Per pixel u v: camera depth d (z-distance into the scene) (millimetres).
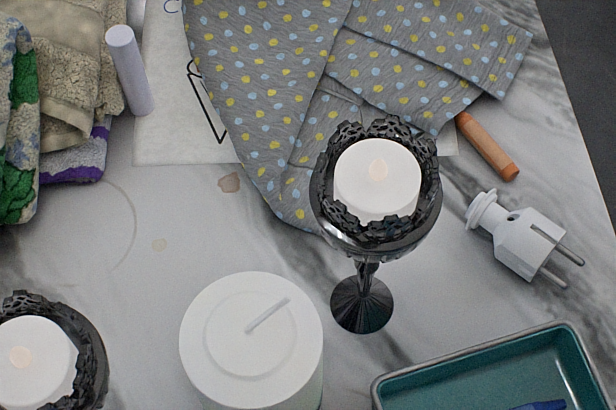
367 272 429
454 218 511
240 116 524
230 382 316
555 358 465
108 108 514
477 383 459
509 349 450
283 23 561
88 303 485
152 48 572
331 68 549
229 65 540
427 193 364
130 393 460
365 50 553
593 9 1546
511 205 515
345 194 349
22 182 490
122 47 482
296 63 546
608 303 484
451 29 565
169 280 492
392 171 354
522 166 527
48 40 493
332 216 354
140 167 528
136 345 473
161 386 462
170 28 580
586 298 486
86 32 495
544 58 567
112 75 515
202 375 318
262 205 515
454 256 499
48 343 320
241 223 509
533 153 532
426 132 539
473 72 544
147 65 565
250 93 532
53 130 505
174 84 557
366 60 550
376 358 470
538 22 582
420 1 571
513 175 517
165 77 560
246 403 314
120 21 531
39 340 320
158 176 525
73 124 488
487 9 572
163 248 502
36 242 504
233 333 320
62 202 517
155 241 504
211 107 549
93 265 497
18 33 470
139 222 510
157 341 475
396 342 474
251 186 521
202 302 332
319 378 345
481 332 477
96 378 326
